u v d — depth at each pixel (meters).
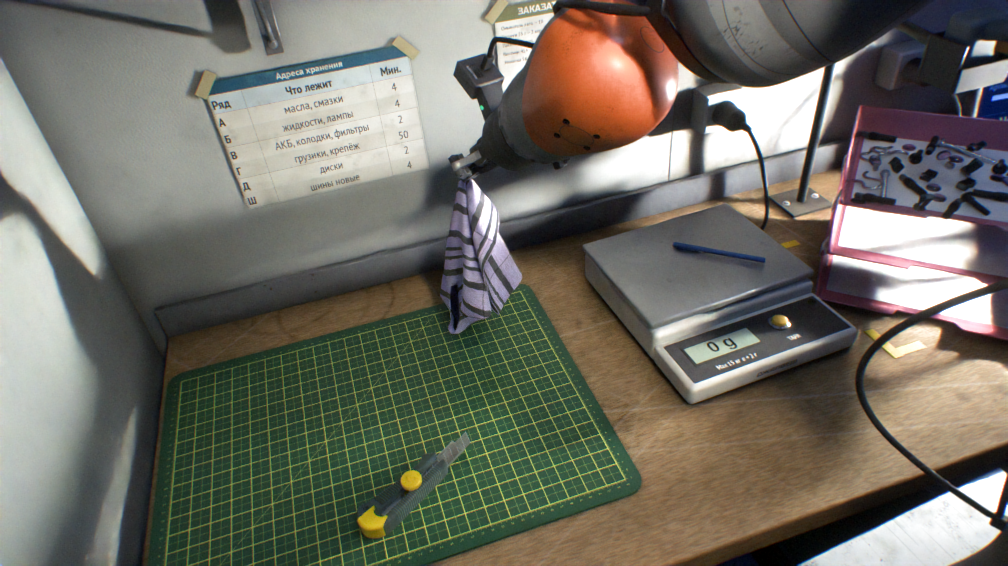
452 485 0.871
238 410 1.004
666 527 0.805
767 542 0.810
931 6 1.279
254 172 1.058
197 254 1.109
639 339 1.026
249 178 1.061
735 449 0.883
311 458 0.923
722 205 1.196
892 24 0.436
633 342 1.054
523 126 0.668
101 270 1.022
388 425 0.958
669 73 0.571
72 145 0.958
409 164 1.129
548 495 0.848
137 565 0.885
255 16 0.936
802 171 1.280
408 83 1.052
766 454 0.874
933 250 1.031
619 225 1.311
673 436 0.908
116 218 1.035
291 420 0.980
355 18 0.977
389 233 1.197
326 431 0.958
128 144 0.980
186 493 0.895
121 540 0.858
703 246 1.106
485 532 0.815
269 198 1.089
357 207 1.149
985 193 0.972
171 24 0.910
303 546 0.820
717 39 0.461
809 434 0.893
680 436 0.907
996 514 0.615
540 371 1.017
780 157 1.347
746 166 1.332
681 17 0.475
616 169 1.269
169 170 1.018
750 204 1.331
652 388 0.977
